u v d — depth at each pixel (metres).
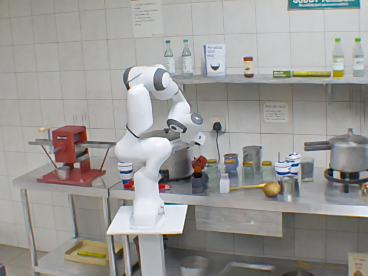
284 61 3.252
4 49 4.022
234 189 3.036
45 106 3.984
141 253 2.660
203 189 3.023
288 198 2.835
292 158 3.113
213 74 3.271
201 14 3.385
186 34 3.451
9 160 4.231
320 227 3.385
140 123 2.498
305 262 3.406
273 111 3.342
